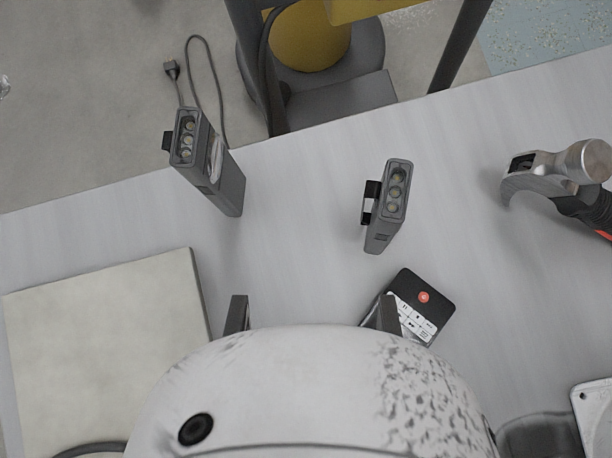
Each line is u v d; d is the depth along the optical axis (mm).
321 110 1137
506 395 377
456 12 1310
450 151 412
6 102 1297
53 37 1327
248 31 452
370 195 272
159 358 377
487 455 89
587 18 1296
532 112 417
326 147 416
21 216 412
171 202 411
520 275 393
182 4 1334
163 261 390
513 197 404
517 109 417
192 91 1281
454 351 384
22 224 411
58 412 371
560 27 1294
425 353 104
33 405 373
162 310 383
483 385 379
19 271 404
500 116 417
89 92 1295
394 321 125
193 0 1336
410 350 102
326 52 1064
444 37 1298
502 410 375
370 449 78
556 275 392
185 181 414
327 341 98
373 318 375
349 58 1155
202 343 378
